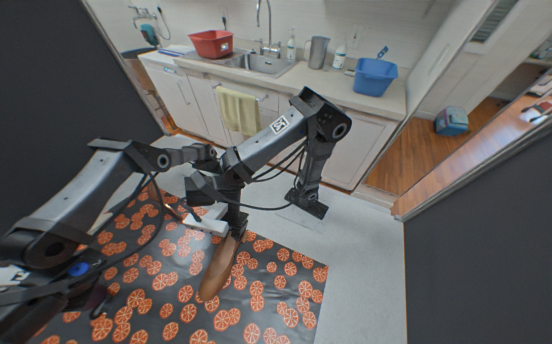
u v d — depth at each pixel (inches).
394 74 38.36
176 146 34.45
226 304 18.43
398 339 17.42
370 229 25.12
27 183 21.72
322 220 25.04
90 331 16.49
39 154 21.78
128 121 29.48
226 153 13.72
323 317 18.22
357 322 18.11
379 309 18.95
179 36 68.29
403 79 48.89
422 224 21.77
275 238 23.44
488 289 12.30
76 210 10.72
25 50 18.35
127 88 27.70
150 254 21.21
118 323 16.97
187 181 13.48
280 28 52.50
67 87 21.92
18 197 21.46
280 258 21.78
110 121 27.20
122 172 13.27
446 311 14.63
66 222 10.30
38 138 21.25
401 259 22.59
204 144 25.71
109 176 12.38
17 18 17.32
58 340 15.98
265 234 23.73
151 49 72.65
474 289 13.18
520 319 10.19
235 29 57.93
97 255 12.64
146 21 69.41
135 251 13.46
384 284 20.57
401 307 19.18
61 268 10.77
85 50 22.20
